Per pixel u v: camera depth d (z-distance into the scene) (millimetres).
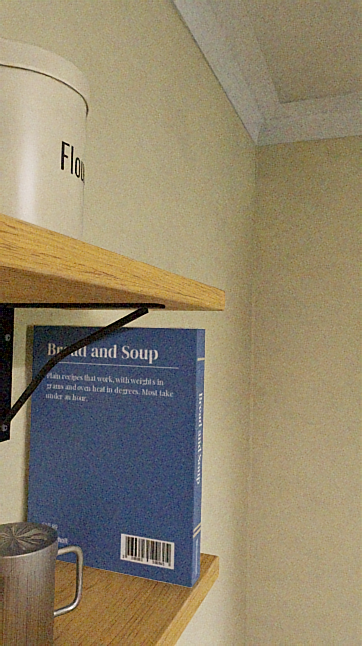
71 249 280
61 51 635
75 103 368
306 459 1610
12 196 335
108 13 747
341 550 1564
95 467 538
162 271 404
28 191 339
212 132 1244
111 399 534
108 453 533
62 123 356
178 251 1033
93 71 709
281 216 1666
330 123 1607
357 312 1573
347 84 1462
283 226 1662
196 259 1141
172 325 1006
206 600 1245
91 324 712
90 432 541
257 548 1654
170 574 504
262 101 1547
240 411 1554
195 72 1119
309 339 1621
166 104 963
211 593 1285
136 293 366
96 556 533
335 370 1590
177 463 506
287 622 1612
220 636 1370
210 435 1260
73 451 548
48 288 343
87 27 693
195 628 1167
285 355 1645
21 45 337
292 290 1645
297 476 1618
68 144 361
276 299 1662
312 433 1607
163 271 406
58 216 354
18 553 364
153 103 905
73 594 480
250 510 1666
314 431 1605
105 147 744
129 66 814
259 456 1662
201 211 1170
